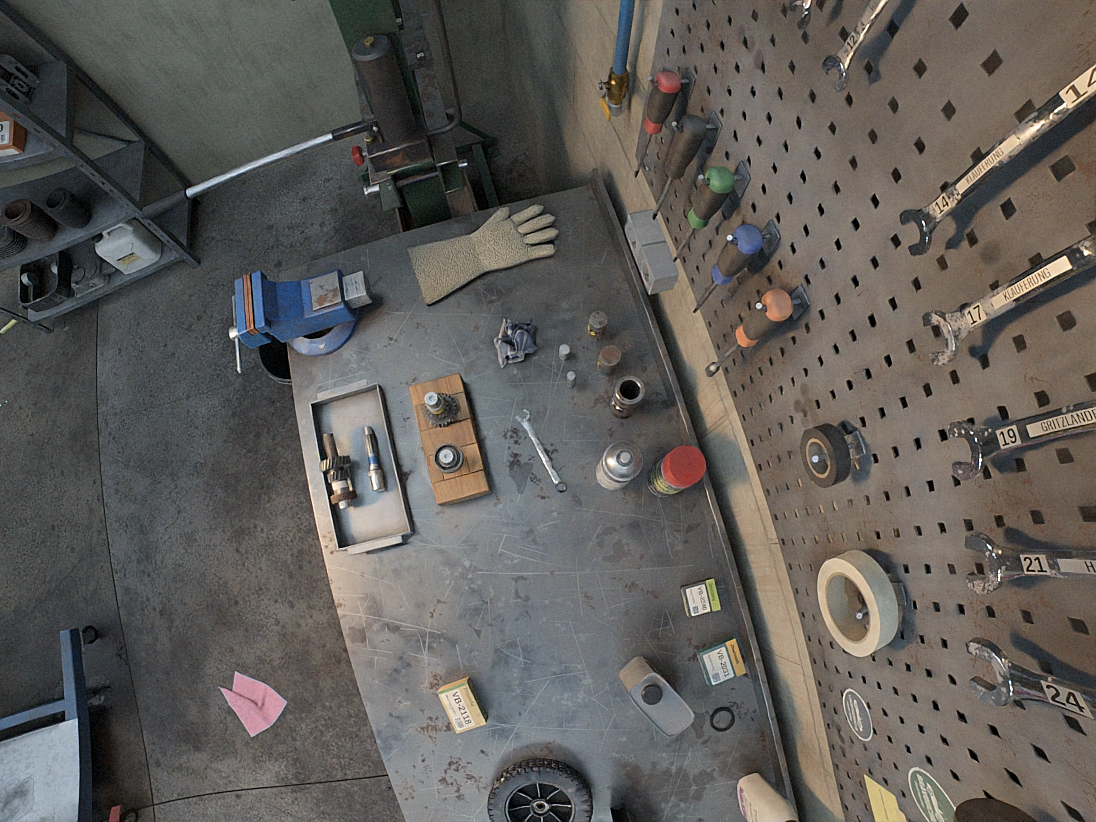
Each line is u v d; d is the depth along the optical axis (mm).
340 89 2054
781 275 590
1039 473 287
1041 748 343
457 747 967
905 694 490
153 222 1833
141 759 1713
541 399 1126
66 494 1970
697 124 602
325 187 2291
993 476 332
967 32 251
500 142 2329
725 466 1015
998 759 363
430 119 1238
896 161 349
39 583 1875
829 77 384
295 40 1724
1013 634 328
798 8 380
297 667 1827
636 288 1124
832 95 391
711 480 1122
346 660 1837
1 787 1589
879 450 486
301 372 1144
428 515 1074
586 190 1240
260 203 2282
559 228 1216
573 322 1164
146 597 1873
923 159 320
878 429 480
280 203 2278
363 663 1005
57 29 1397
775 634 937
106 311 2177
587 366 1142
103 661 1802
